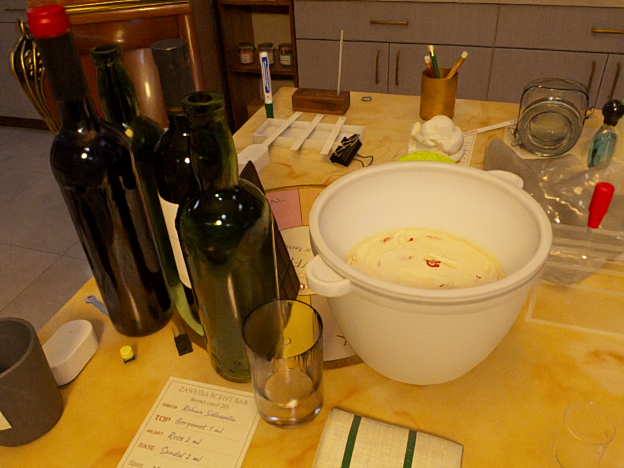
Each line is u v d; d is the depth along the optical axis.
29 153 3.110
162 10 1.222
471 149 0.887
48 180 2.817
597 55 2.098
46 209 2.571
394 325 0.420
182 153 0.459
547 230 0.441
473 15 2.163
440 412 0.475
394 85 2.443
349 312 0.447
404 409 0.480
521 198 0.487
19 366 0.424
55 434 0.476
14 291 2.070
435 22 2.227
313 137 0.949
